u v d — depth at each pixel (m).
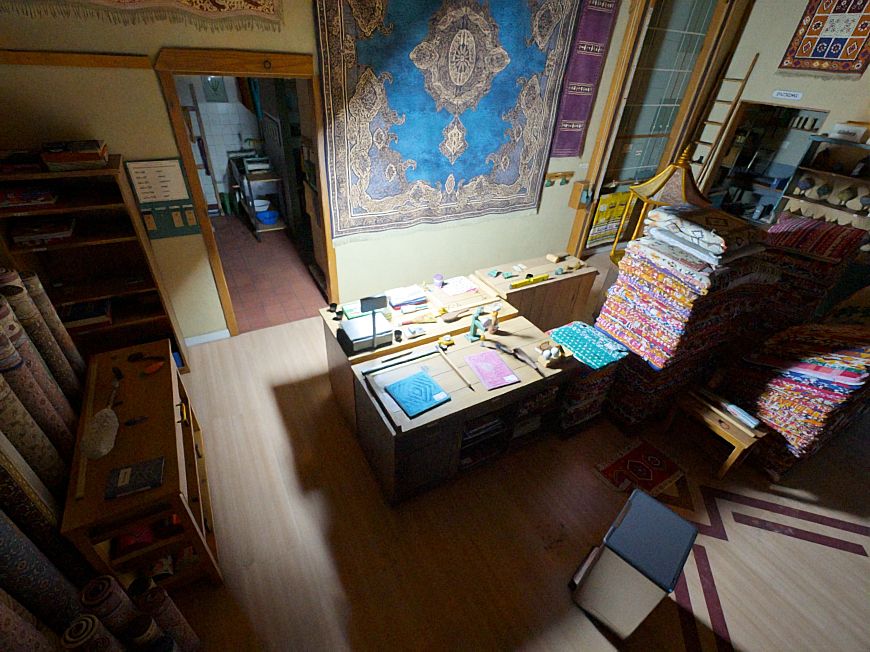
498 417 2.940
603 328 3.381
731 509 2.896
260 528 2.587
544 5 3.931
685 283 2.750
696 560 2.583
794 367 2.858
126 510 1.724
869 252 4.863
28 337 1.955
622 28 4.575
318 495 2.797
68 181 2.904
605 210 5.761
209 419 3.286
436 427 2.450
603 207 5.699
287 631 2.149
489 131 4.369
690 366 3.295
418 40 3.535
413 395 2.499
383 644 2.127
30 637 1.345
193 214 3.406
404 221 4.457
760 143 8.108
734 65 5.601
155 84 2.905
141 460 1.917
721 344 3.380
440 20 3.535
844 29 4.594
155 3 2.652
